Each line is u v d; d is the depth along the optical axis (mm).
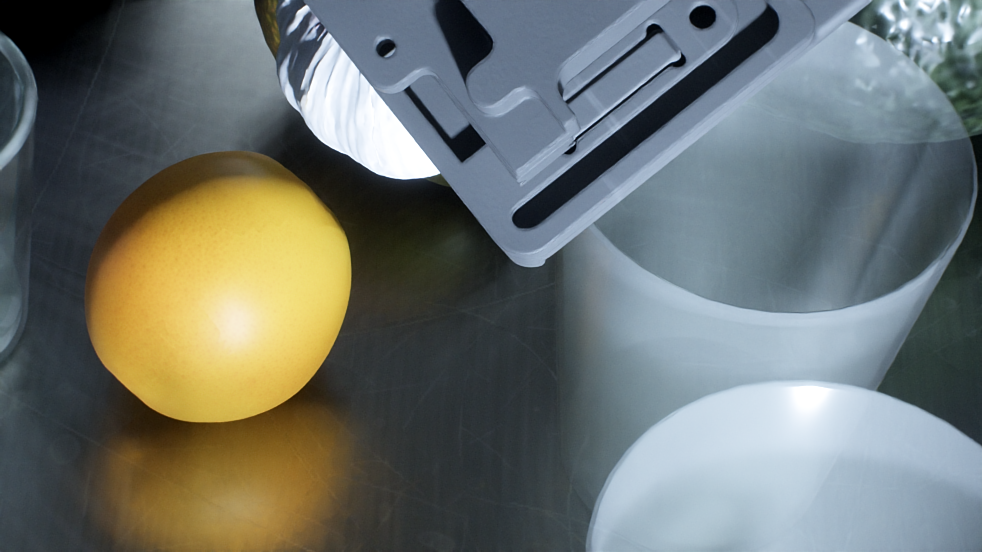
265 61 693
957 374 642
